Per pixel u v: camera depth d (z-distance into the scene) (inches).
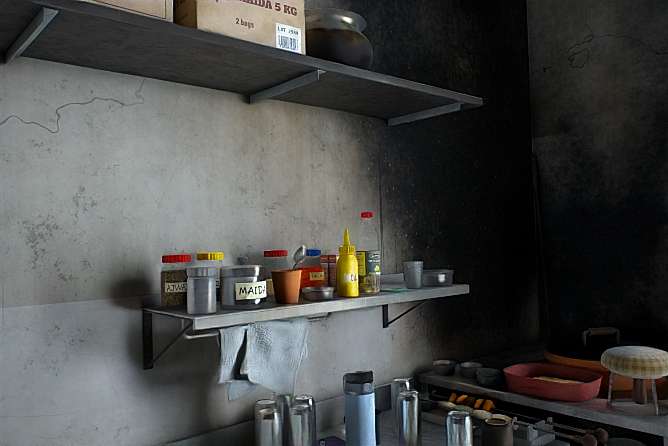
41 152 52.25
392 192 82.90
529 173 108.02
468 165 95.37
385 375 80.43
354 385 58.42
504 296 100.82
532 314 106.70
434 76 90.37
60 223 53.07
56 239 52.79
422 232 86.93
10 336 50.00
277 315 54.46
